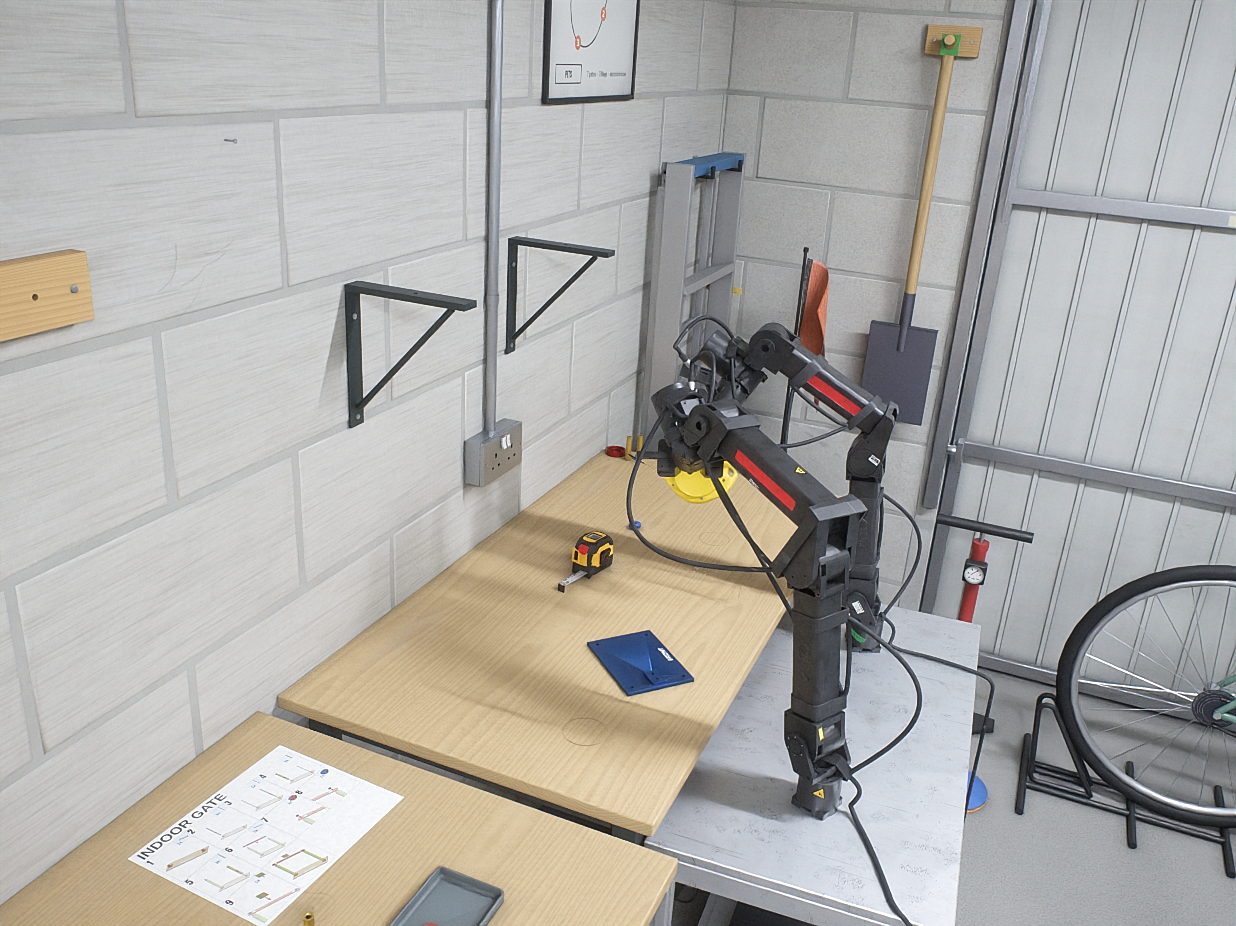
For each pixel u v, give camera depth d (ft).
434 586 6.168
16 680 3.680
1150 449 9.163
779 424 10.308
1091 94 8.479
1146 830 8.299
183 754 4.557
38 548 3.654
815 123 9.265
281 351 4.622
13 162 3.278
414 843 4.217
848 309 9.682
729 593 6.316
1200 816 8.333
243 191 4.213
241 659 4.792
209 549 4.450
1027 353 9.312
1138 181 8.545
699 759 5.189
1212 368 8.753
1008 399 9.504
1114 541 9.515
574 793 4.558
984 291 9.208
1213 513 9.127
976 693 9.960
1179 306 8.700
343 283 4.930
